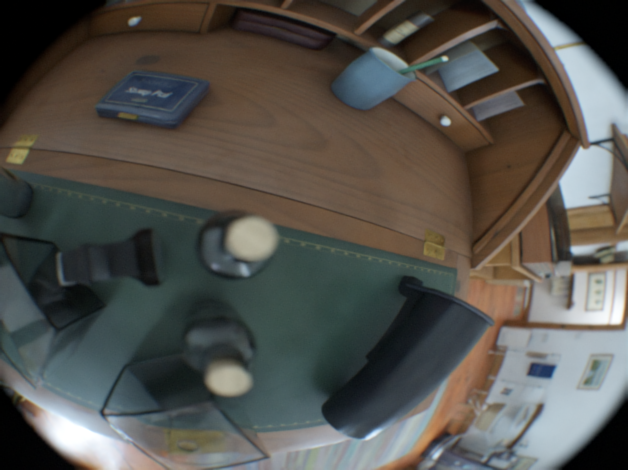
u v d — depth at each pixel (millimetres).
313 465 881
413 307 201
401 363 148
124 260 80
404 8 143
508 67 151
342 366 200
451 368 137
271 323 174
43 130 67
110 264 75
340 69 242
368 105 230
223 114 167
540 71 97
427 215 276
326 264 201
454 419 1643
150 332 128
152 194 139
